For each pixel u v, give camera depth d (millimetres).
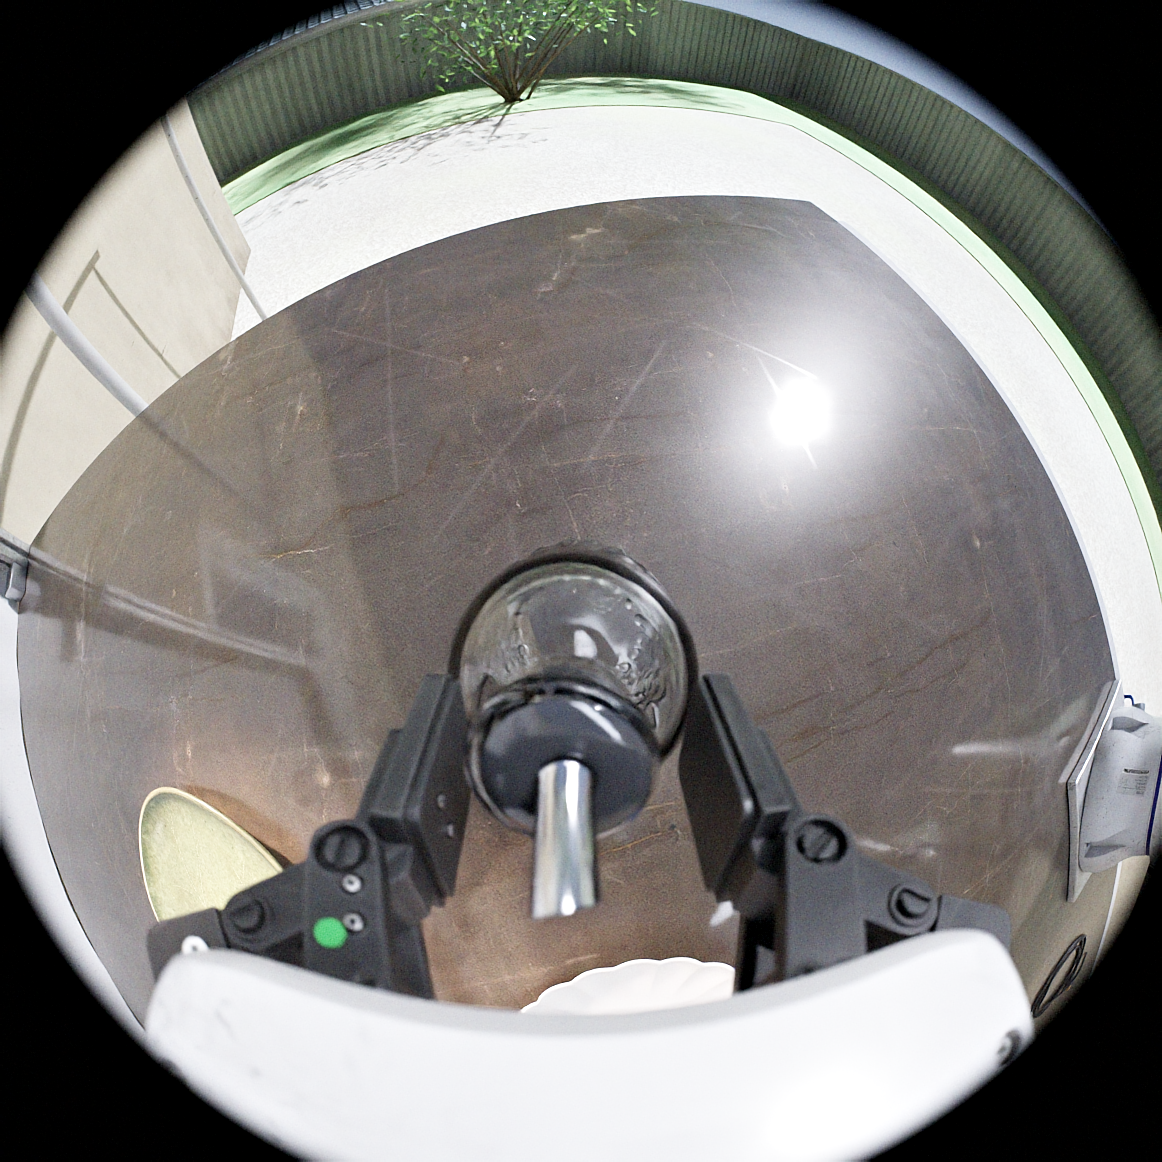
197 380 304
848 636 253
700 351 309
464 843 216
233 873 188
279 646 241
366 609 249
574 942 202
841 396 306
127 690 223
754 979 51
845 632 254
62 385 355
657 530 267
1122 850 112
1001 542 279
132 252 497
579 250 344
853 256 382
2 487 204
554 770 66
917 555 271
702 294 331
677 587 258
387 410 287
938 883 205
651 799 226
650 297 326
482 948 198
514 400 290
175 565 252
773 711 240
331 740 228
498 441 281
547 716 68
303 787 219
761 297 335
